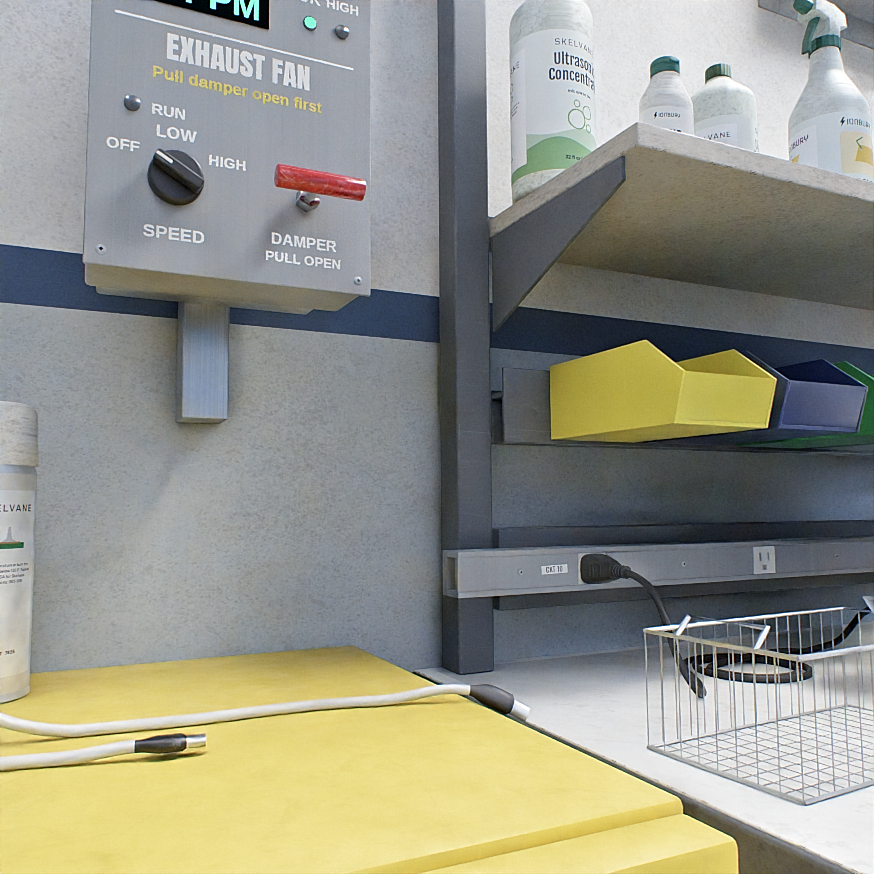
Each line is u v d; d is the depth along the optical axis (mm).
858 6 1159
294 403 761
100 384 687
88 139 536
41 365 668
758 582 925
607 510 912
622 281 950
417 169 841
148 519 695
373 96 825
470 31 825
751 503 1012
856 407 726
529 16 762
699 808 433
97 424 683
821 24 894
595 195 656
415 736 457
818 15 886
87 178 534
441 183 830
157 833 324
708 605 967
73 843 315
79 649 663
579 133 747
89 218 532
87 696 560
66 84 695
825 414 710
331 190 565
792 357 1067
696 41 1038
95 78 541
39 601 653
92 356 686
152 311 711
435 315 836
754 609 999
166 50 564
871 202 730
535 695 677
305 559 753
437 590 811
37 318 670
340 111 619
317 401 771
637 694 678
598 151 654
